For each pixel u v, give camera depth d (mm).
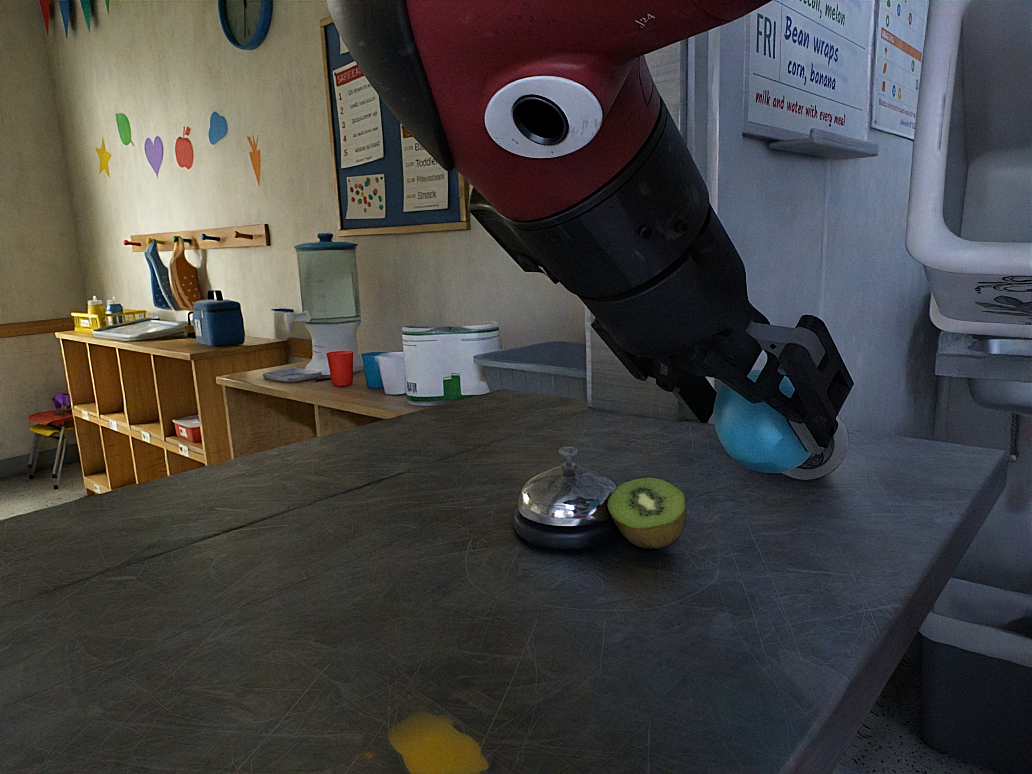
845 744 358
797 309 1112
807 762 314
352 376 1994
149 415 3029
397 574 490
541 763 308
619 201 284
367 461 749
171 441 2725
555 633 409
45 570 518
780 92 955
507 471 699
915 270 1618
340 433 867
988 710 1500
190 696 364
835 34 1079
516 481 669
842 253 1240
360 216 2296
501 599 450
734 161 809
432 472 705
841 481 635
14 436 3878
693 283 322
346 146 2279
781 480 644
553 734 325
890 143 1381
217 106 2781
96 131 3576
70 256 3989
